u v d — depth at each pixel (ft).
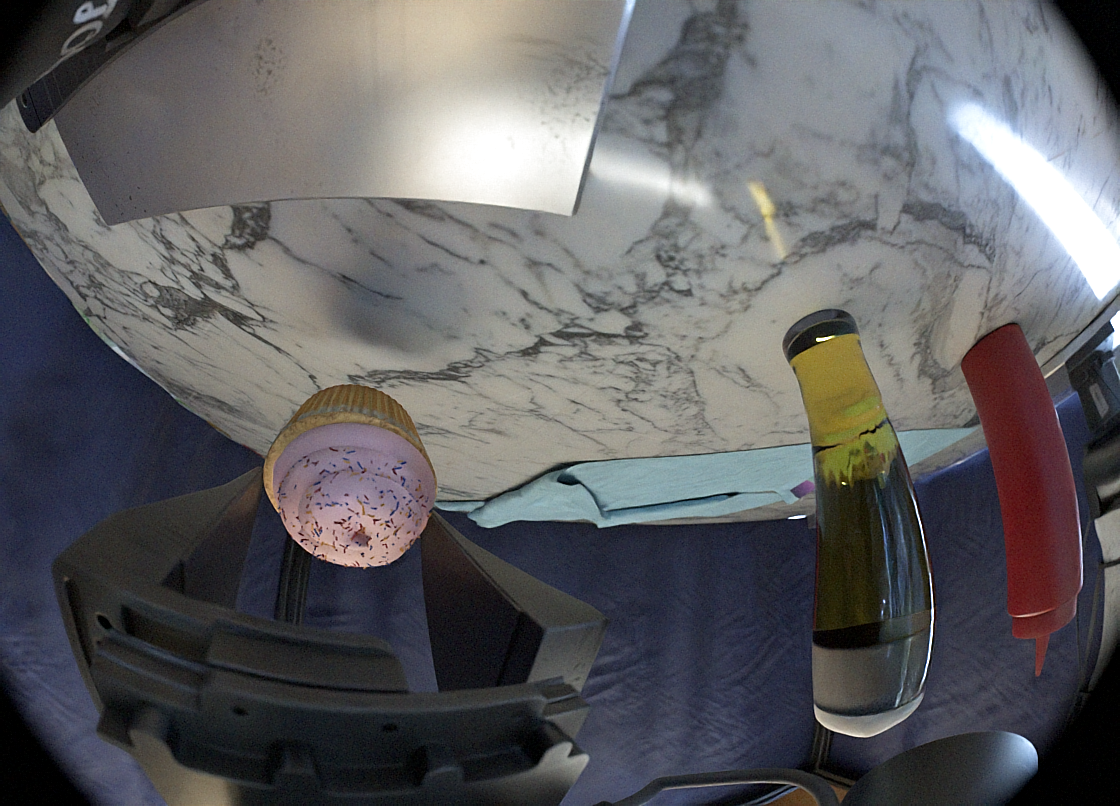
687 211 0.280
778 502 1.606
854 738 1.029
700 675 1.728
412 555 1.908
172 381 0.722
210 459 1.109
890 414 0.619
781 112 0.182
